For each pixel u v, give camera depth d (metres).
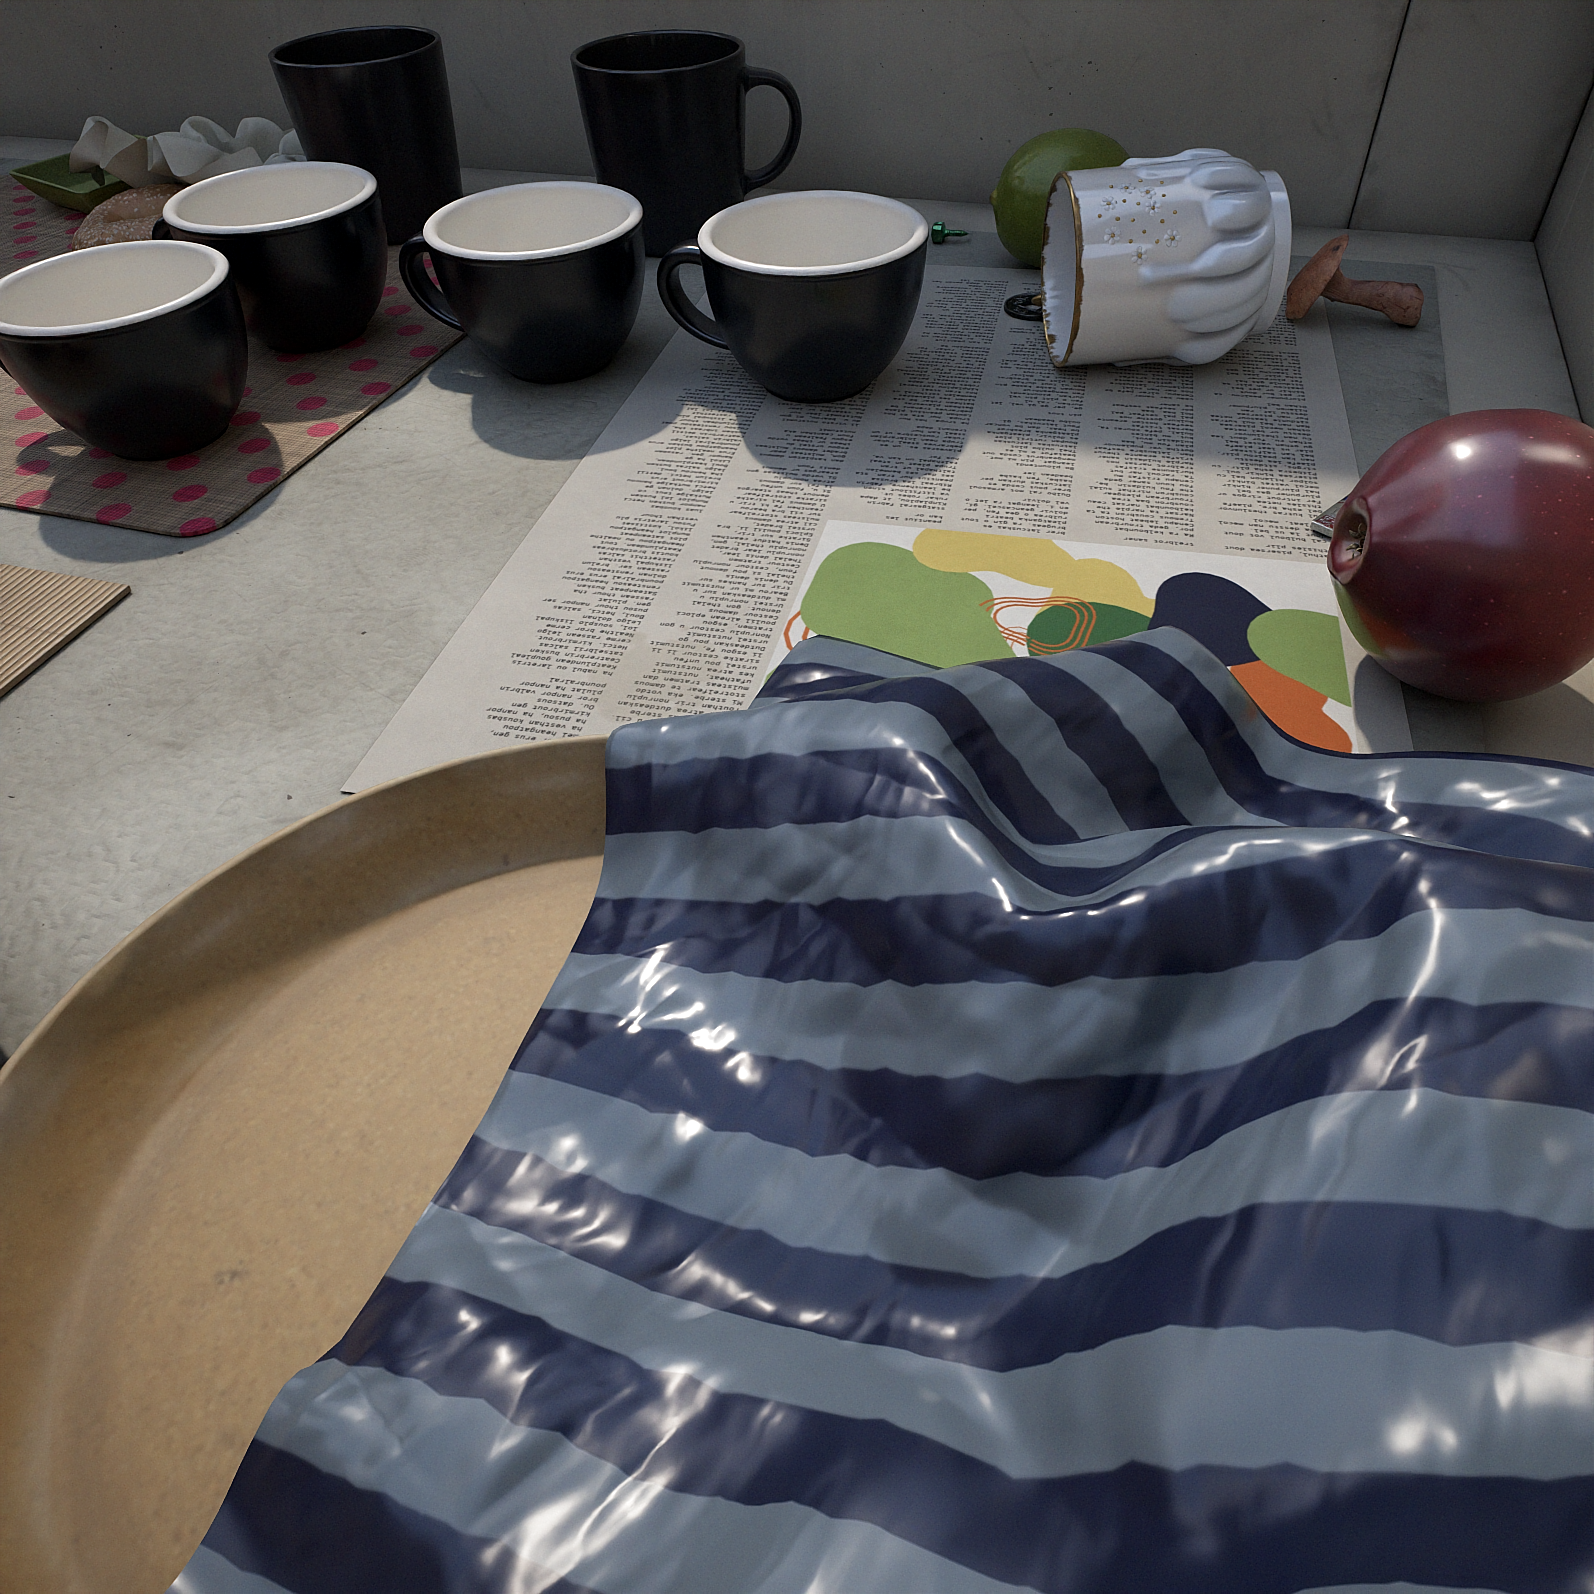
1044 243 0.519
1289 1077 0.186
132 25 0.774
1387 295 0.522
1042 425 0.478
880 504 0.439
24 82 0.830
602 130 0.591
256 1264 0.231
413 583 0.415
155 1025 0.263
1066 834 0.277
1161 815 0.298
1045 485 0.444
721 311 0.471
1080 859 0.253
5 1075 0.237
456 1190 0.238
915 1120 0.221
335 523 0.446
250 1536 0.194
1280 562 0.401
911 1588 0.161
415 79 0.606
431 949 0.287
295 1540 0.191
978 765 0.268
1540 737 0.337
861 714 0.264
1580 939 0.180
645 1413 0.196
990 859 0.225
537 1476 0.187
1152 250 0.456
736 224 0.494
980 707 0.276
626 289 0.498
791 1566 0.165
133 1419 0.212
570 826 0.308
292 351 0.553
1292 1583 0.138
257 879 0.281
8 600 0.412
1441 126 0.584
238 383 0.479
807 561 0.413
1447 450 0.303
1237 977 0.208
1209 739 0.310
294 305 0.521
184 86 0.792
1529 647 0.301
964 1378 0.195
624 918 0.280
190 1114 0.256
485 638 0.388
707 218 0.619
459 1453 0.190
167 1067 0.261
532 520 0.442
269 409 0.513
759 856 0.264
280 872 0.284
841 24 0.639
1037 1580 0.160
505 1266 0.220
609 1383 0.200
